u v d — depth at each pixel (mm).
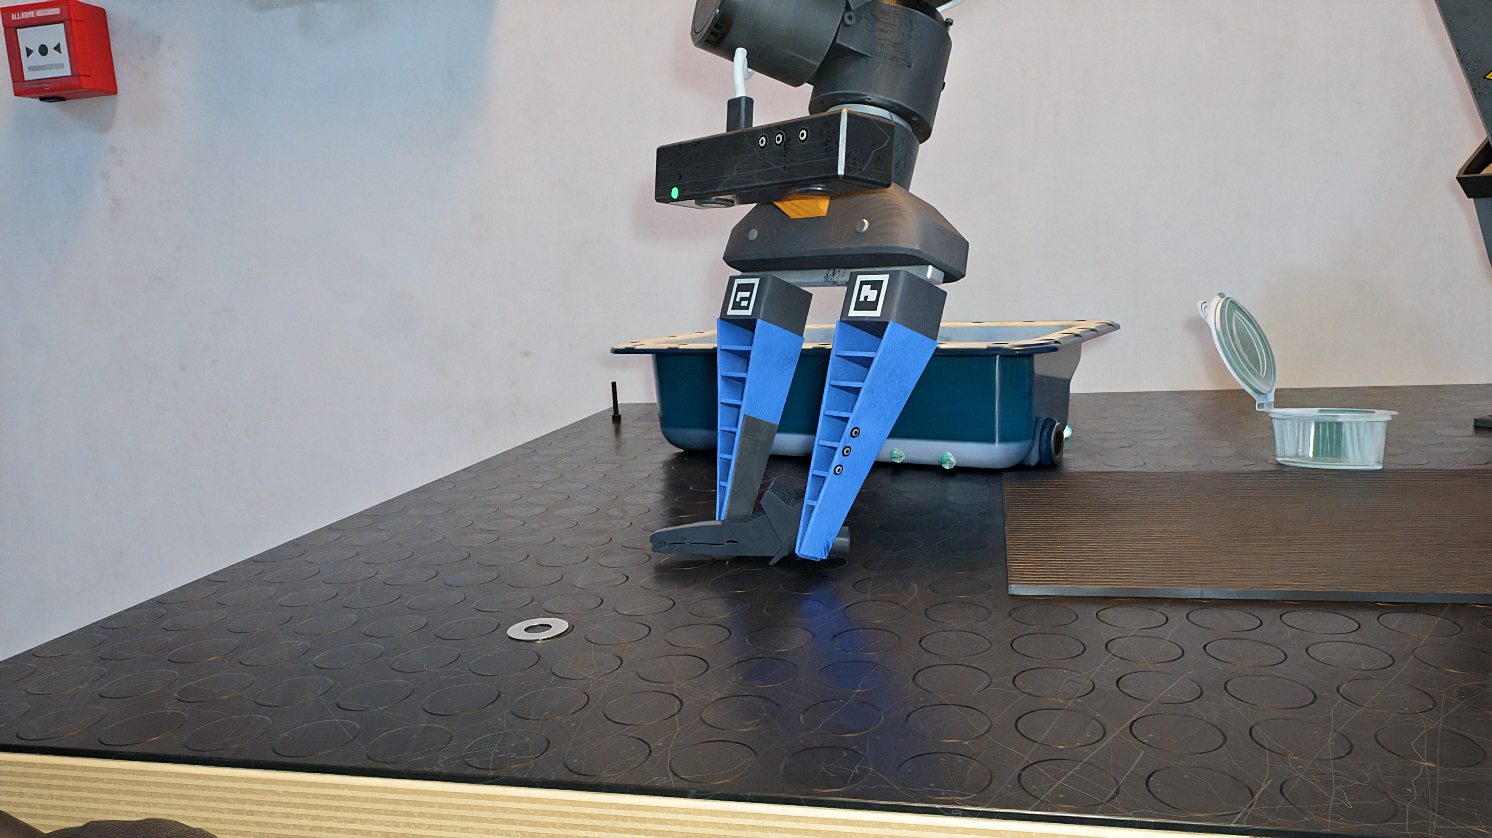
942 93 948
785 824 262
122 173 1153
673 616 400
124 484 1225
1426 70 861
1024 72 929
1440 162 870
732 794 265
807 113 978
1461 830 230
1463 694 297
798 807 261
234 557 1208
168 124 1130
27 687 362
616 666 352
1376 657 326
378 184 1087
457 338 1097
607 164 1029
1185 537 455
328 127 1089
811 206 452
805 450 687
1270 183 901
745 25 439
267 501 1184
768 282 484
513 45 1029
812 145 398
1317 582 387
